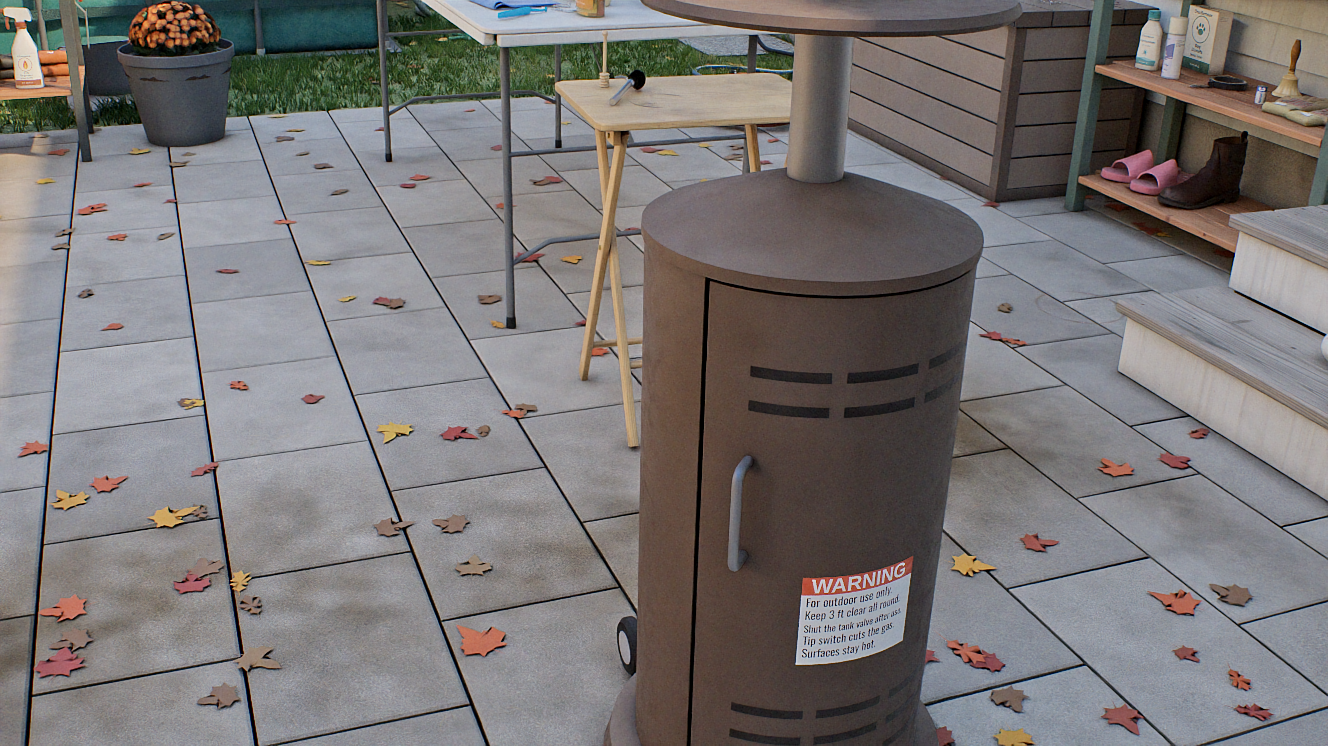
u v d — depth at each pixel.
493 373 2.967
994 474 2.588
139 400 2.798
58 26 5.761
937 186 4.414
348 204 4.080
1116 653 2.063
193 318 3.302
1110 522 2.435
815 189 1.441
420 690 1.943
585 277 3.538
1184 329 2.832
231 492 2.455
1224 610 2.179
